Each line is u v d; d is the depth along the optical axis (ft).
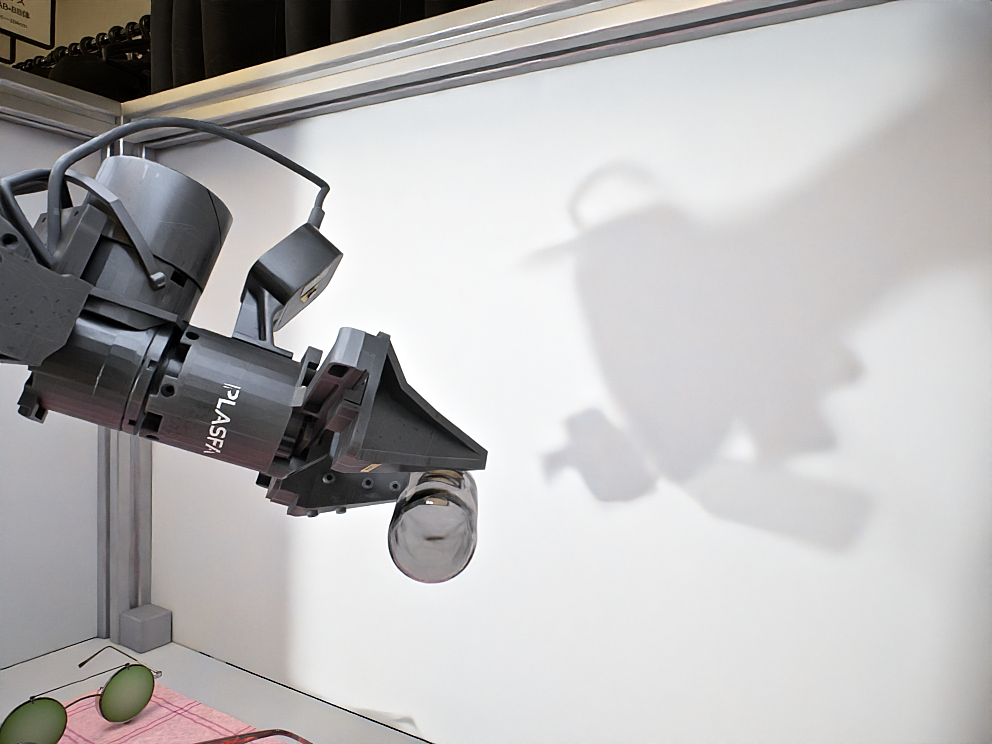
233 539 2.264
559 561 1.660
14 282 0.808
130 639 2.360
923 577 1.276
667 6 1.376
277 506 2.155
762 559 1.423
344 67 1.856
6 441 2.182
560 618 1.660
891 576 1.303
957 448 1.247
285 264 1.129
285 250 1.139
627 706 1.576
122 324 0.959
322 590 2.062
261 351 1.065
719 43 1.453
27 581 2.250
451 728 1.828
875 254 1.311
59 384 0.924
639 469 1.555
